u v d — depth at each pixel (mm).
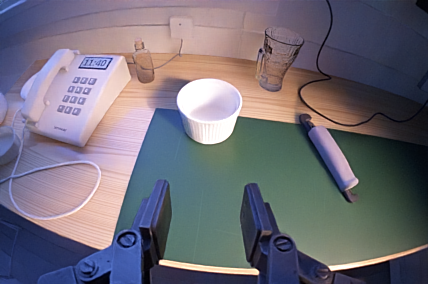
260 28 414
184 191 271
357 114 399
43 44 443
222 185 280
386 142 353
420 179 299
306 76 465
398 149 344
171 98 382
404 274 743
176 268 923
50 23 387
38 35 412
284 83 437
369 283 849
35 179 255
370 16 327
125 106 363
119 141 315
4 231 821
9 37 389
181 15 402
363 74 465
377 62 425
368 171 307
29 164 269
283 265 66
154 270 904
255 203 97
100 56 350
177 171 289
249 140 330
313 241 236
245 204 109
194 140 323
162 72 432
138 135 325
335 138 347
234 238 237
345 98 429
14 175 245
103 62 340
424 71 389
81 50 478
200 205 261
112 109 357
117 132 326
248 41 447
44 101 298
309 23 383
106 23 413
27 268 736
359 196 277
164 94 388
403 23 308
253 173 295
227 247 230
